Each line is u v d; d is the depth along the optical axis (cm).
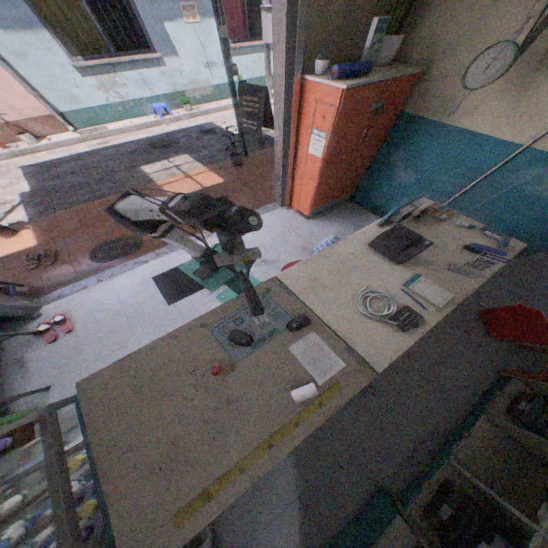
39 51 257.9
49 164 292.6
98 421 54.7
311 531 93.7
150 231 48.6
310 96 113.4
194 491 46.9
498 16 87.0
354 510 97.3
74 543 40.7
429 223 98.1
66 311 158.9
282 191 204.1
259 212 225.0
